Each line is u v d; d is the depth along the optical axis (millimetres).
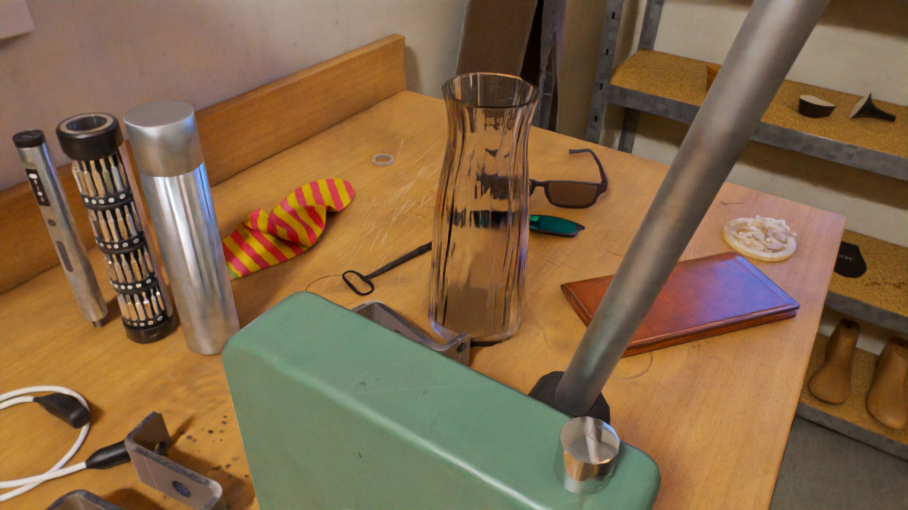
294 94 780
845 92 1430
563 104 1616
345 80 850
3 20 502
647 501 197
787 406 489
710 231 684
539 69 1157
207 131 689
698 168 161
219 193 711
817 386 1531
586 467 185
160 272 502
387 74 922
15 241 555
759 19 139
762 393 499
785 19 135
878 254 1486
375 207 698
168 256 456
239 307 558
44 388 471
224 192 713
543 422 214
